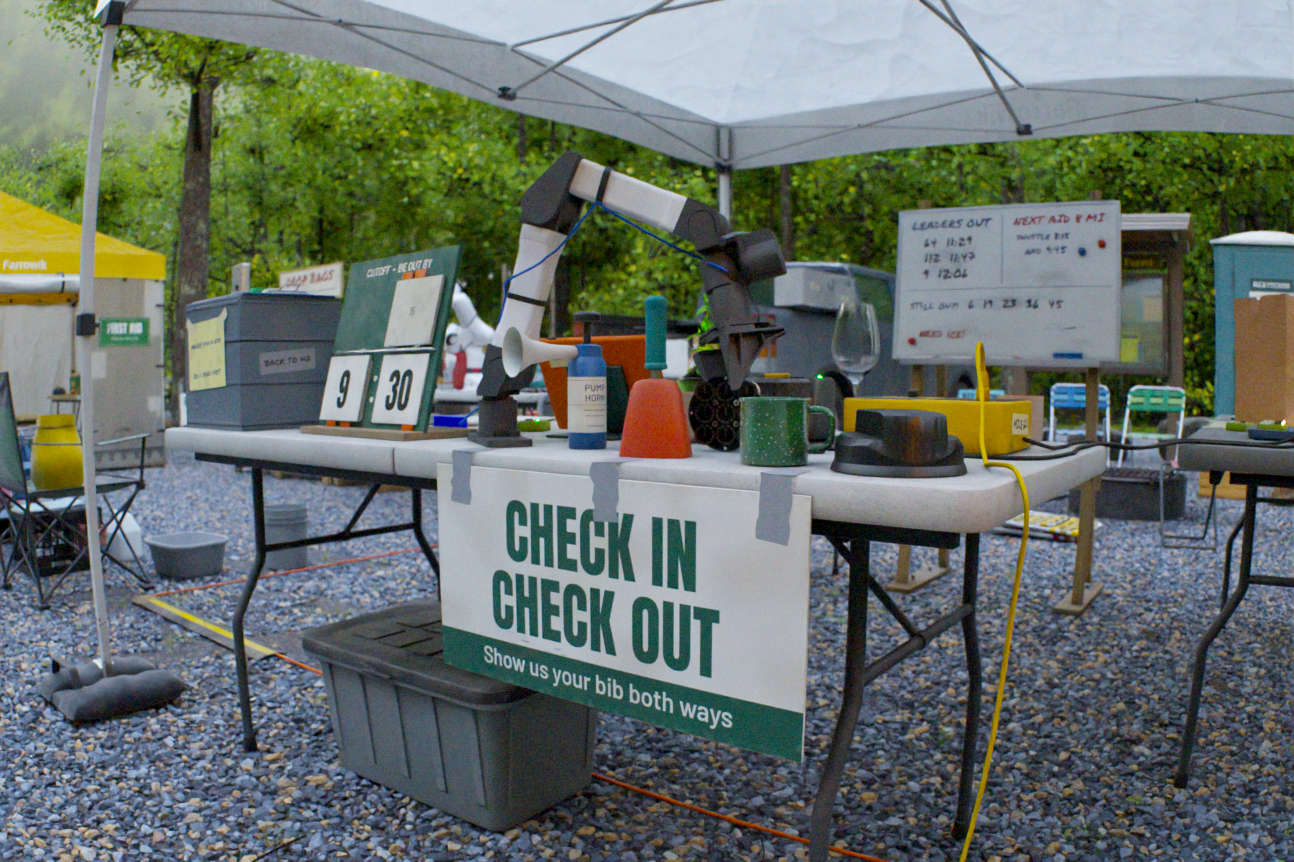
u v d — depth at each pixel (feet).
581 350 4.373
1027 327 11.058
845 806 5.790
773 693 3.376
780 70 12.842
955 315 11.649
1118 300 10.347
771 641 3.366
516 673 4.205
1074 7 9.768
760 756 6.689
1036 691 7.846
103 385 25.956
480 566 4.293
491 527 4.225
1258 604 10.285
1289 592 10.749
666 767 6.497
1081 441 4.802
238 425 5.969
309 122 101.082
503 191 77.606
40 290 23.425
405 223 137.699
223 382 6.082
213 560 12.439
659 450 3.942
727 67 12.888
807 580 3.257
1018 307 11.139
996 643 9.379
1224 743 6.217
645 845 5.334
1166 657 8.494
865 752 6.724
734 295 4.303
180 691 7.352
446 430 5.194
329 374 5.771
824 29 11.746
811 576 12.700
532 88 11.155
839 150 13.381
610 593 3.819
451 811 5.614
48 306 32.452
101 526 16.245
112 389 26.231
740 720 3.474
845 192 76.939
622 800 5.937
